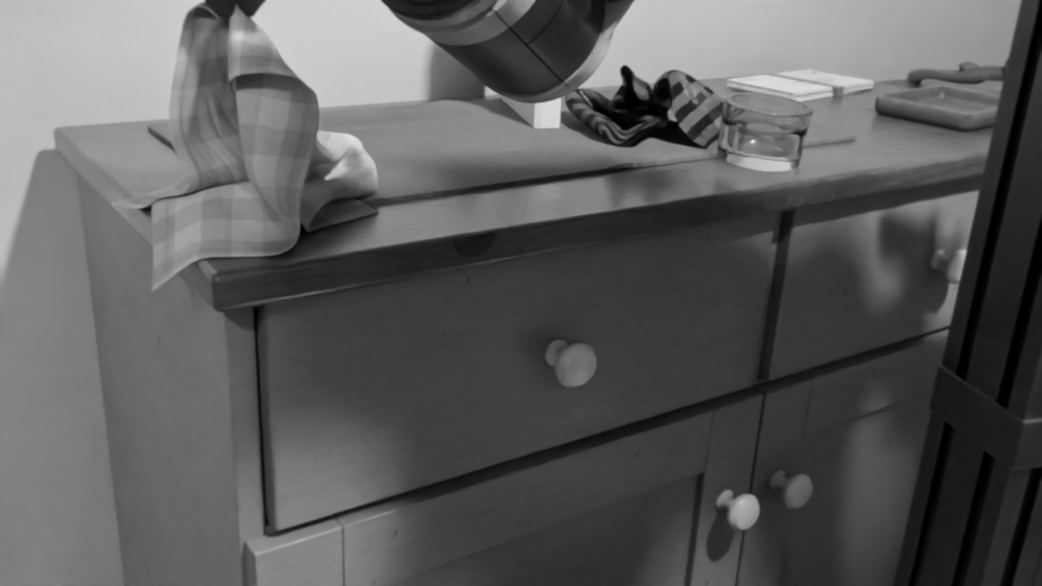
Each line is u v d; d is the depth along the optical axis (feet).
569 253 2.358
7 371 3.042
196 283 1.910
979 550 1.652
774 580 3.287
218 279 1.831
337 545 2.230
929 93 3.777
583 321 2.454
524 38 1.111
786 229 2.805
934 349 3.377
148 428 2.683
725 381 2.839
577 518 2.687
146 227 2.144
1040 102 1.475
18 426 3.114
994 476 1.609
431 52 3.489
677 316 2.638
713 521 2.991
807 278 2.895
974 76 4.466
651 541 2.899
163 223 2.022
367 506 2.300
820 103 3.721
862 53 4.760
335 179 2.166
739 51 4.309
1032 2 1.478
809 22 4.491
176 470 2.506
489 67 1.162
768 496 3.110
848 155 2.957
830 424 3.173
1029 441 1.554
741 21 4.258
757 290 2.787
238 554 2.175
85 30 2.855
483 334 2.292
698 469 2.870
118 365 2.859
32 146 2.877
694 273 2.621
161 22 2.962
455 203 2.310
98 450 3.284
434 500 2.348
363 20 3.312
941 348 3.400
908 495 3.656
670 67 4.121
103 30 2.882
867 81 4.043
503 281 2.275
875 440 3.405
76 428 3.219
